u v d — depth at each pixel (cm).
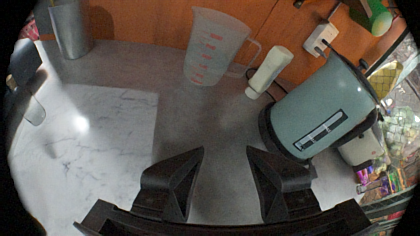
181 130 22.8
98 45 26.4
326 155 34.5
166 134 21.4
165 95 25.6
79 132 15.3
